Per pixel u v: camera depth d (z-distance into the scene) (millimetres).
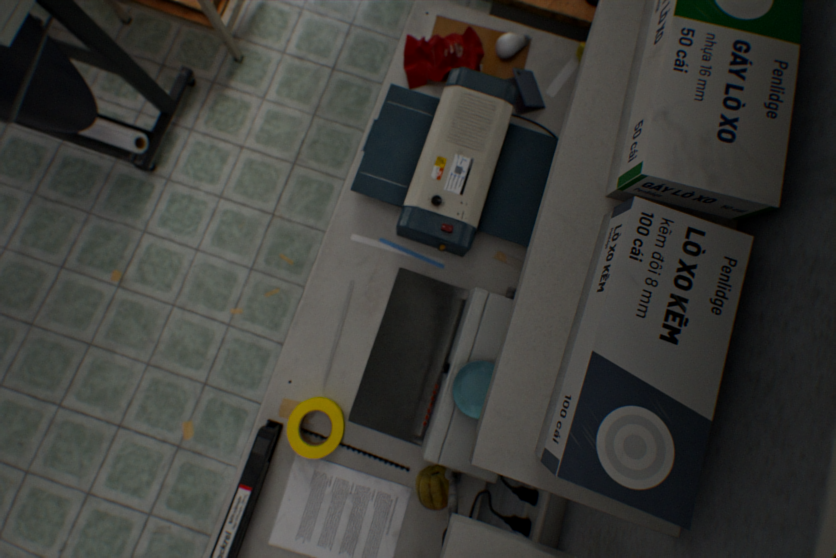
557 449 346
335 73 1868
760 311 376
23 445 1561
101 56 1376
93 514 1523
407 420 771
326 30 1907
